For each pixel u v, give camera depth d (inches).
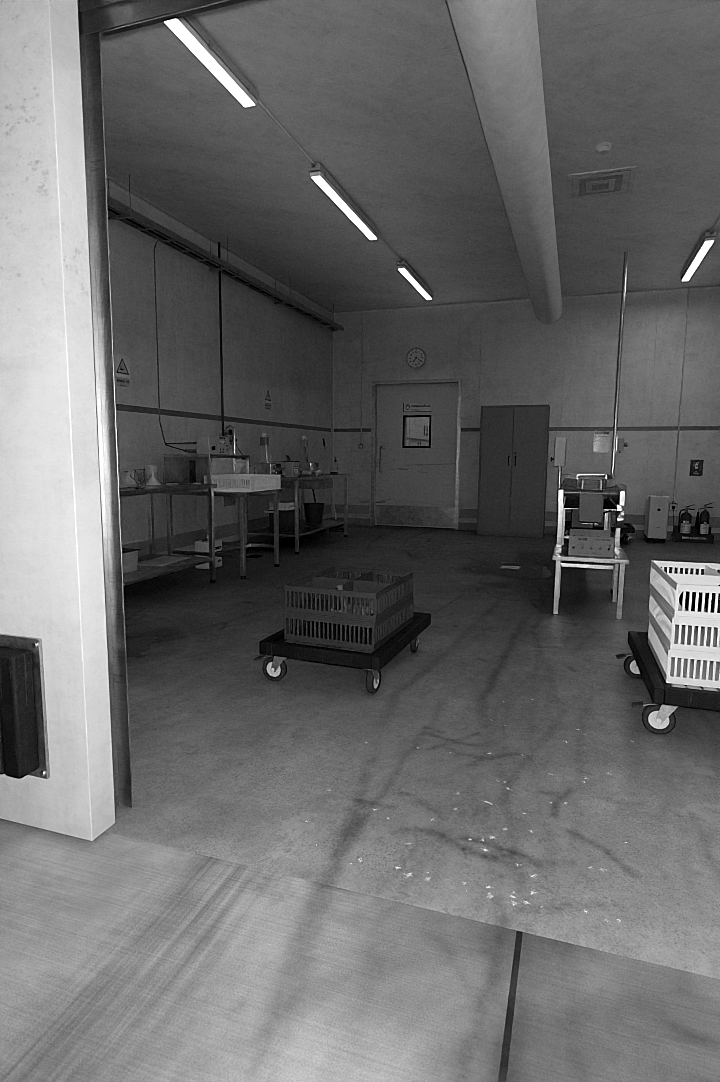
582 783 85.60
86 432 68.09
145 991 51.97
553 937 58.15
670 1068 45.77
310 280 315.37
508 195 166.04
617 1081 44.78
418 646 146.46
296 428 344.06
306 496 361.68
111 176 198.59
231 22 127.31
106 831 73.91
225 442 231.71
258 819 76.58
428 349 368.45
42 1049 46.85
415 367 370.40
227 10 123.87
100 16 66.35
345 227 241.53
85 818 71.99
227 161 187.80
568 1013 50.22
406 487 387.50
